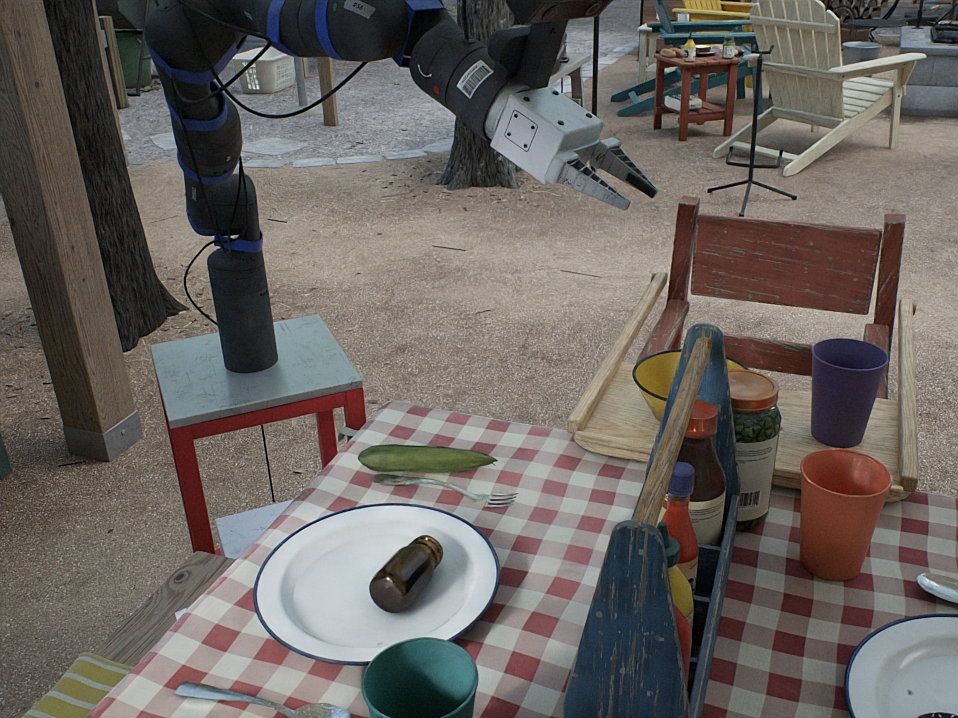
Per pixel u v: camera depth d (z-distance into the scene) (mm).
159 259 4102
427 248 4155
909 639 905
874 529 990
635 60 8376
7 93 2203
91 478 2582
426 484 1190
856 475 1023
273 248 4199
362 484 1193
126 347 3295
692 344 965
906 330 1458
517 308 3548
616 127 6115
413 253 4103
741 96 6819
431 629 953
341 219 4544
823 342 1210
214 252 1561
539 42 839
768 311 3473
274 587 993
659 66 5838
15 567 2248
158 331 3435
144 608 1435
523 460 1234
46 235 2359
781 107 5472
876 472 1002
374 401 2922
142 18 7458
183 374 1614
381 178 5167
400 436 1293
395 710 792
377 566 1043
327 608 984
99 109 3094
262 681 901
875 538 1073
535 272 3871
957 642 908
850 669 869
